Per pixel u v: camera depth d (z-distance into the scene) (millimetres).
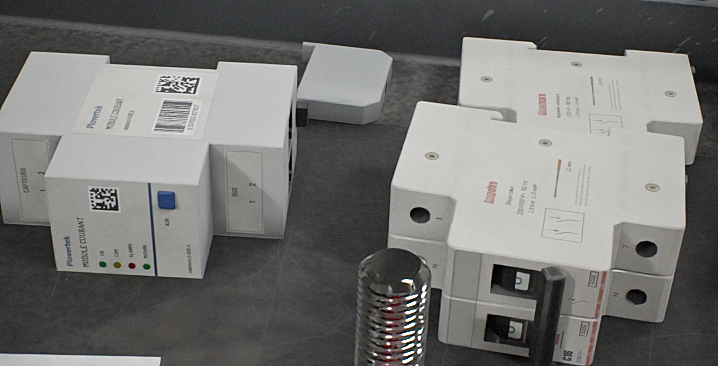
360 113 456
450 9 488
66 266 384
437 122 395
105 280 382
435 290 384
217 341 362
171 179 365
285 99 403
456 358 359
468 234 348
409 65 495
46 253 392
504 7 485
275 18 501
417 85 483
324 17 498
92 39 503
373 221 411
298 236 403
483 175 372
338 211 415
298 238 402
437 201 366
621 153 384
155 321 368
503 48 473
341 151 444
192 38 509
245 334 365
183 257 379
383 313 263
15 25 511
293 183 427
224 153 383
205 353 358
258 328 367
